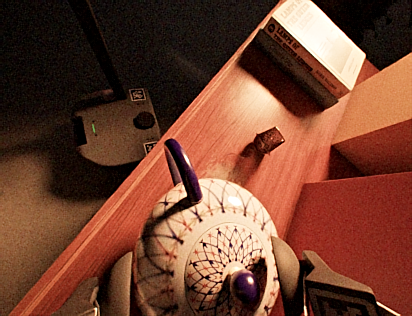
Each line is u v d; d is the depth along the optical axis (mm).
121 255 192
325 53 326
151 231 107
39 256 559
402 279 133
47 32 759
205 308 87
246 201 124
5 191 575
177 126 256
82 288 67
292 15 324
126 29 894
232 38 1140
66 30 789
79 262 178
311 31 331
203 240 97
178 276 90
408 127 250
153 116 633
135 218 206
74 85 736
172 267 92
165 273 92
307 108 364
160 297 90
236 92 311
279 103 340
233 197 121
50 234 582
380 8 792
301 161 318
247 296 72
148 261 98
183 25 1030
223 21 1156
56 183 625
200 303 87
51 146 650
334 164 345
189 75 946
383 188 184
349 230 189
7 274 525
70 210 617
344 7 1640
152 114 652
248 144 289
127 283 69
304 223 250
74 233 604
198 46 1024
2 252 535
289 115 340
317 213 240
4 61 675
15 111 643
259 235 111
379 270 148
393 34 1026
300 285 72
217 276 89
